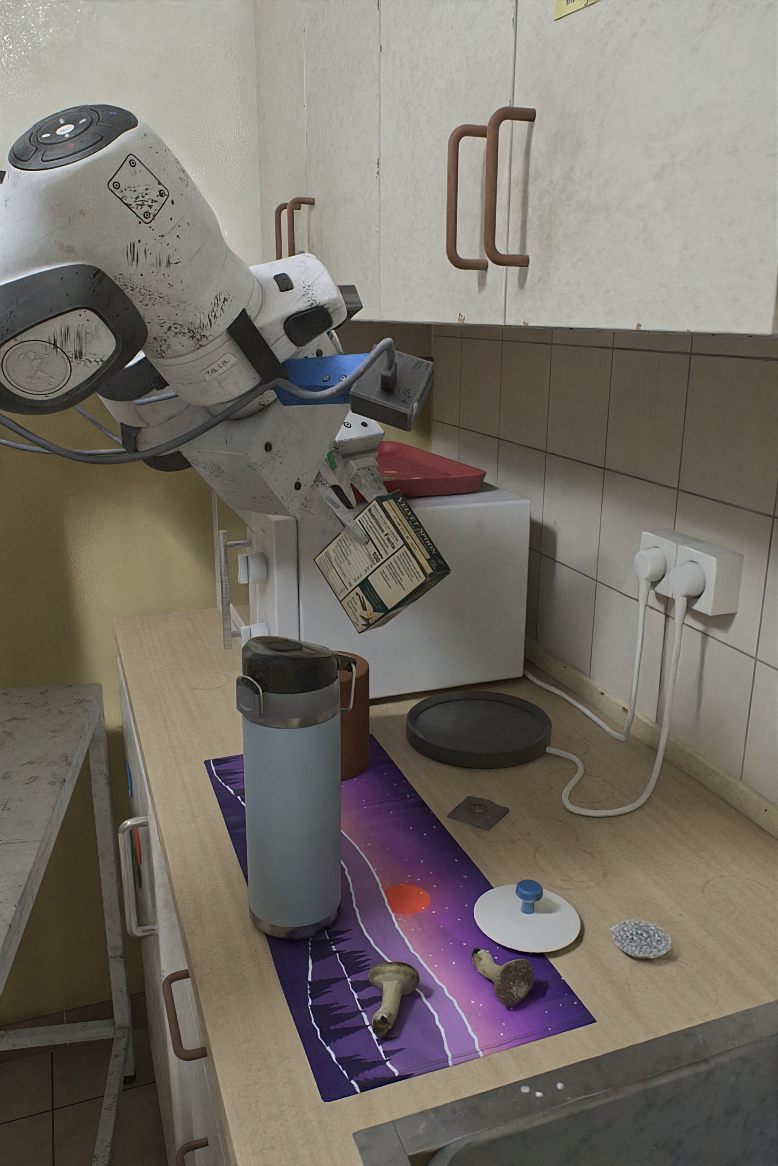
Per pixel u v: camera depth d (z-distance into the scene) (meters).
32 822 1.095
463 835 0.927
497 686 1.295
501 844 0.912
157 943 1.187
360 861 0.881
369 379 0.570
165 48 1.396
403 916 0.800
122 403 0.868
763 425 0.899
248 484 0.643
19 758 1.250
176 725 1.168
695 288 0.514
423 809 0.973
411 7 0.844
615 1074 0.634
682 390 1.009
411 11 0.845
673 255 0.529
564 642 1.303
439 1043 0.663
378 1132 0.588
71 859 1.692
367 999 0.704
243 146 1.472
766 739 0.935
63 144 0.476
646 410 1.073
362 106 0.989
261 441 0.617
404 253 0.915
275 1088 0.625
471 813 0.953
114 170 0.480
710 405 0.968
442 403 1.630
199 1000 0.707
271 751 0.712
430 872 0.863
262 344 0.572
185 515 1.597
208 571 1.638
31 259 0.498
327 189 1.132
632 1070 0.637
